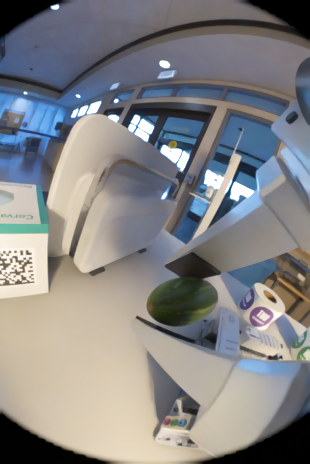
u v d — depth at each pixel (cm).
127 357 9.5
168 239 39.9
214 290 7.8
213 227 6.2
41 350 6.4
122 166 16.8
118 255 21.0
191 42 75.7
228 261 6.3
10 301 8.2
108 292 16.3
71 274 16.0
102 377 6.8
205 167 170.1
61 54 135.1
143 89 228.6
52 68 193.8
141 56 127.4
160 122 213.8
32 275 9.8
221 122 148.5
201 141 167.2
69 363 6.7
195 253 7.1
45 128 480.2
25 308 8.8
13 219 7.4
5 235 6.8
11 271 8.0
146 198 17.0
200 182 179.5
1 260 7.1
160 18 53.1
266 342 11.3
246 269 83.6
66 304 12.0
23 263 8.7
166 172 26.1
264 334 12.7
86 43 112.8
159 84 199.3
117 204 13.2
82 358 7.7
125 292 17.5
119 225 15.9
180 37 72.8
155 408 5.1
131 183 19.4
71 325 10.2
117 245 18.6
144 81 210.3
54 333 8.5
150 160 20.2
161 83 196.5
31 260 9.3
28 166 300.7
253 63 69.3
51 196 11.8
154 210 20.7
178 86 182.8
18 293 9.1
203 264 7.1
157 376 8.4
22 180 203.5
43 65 164.1
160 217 24.6
